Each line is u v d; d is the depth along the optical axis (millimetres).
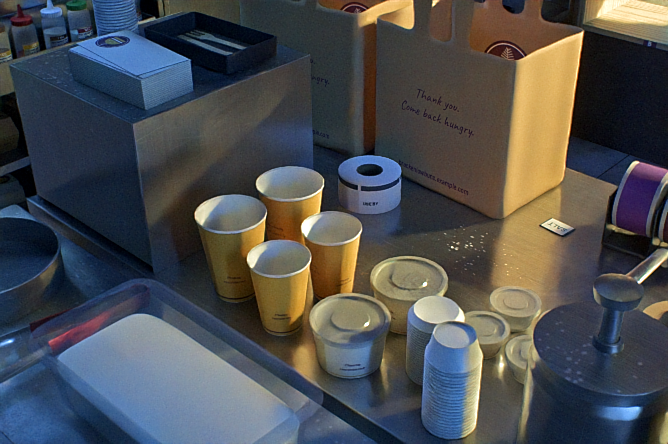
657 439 825
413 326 1014
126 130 1147
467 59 1285
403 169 1472
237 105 1254
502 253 1285
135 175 1177
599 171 3361
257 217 1189
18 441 981
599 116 3497
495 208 1352
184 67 1188
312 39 1490
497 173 1323
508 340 1118
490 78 1266
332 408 1046
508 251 1289
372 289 1215
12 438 985
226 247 1131
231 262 1146
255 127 1297
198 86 1231
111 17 1308
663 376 802
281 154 1360
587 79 3469
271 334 1134
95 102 1189
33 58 1332
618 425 799
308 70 1338
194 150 1224
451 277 1236
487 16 1450
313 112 1562
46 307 1191
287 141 1360
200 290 1218
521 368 1072
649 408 798
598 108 3486
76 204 1340
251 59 1285
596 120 3513
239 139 1281
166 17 1484
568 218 1365
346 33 1432
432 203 1410
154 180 1190
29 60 1325
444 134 1375
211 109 1220
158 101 1175
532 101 1300
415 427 990
